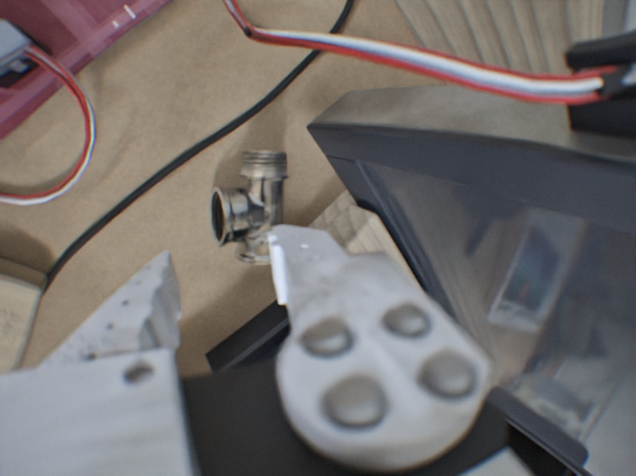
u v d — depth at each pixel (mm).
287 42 72
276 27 140
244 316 178
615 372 96
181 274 154
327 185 180
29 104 94
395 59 54
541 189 69
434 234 141
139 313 62
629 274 64
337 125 130
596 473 207
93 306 134
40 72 93
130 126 123
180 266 152
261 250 145
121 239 134
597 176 52
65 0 90
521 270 106
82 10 93
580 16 100
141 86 120
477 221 108
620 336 81
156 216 140
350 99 145
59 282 123
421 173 107
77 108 109
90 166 119
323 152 157
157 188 137
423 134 92
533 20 113
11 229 107
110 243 132
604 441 148
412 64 52
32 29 89
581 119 56
